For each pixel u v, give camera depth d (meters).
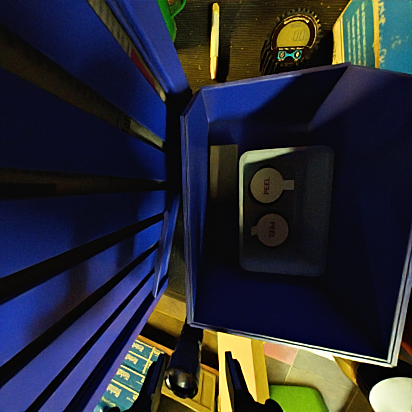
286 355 1.075
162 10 0.189
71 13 0.058
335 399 1.039
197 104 0.145
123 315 0.158
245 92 0.169
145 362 0.998
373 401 0.140
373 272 0.112
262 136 0.217
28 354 0.080
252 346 0.761
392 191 0.099
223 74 0.221
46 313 0.076
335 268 0.151
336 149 0.151
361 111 0.123
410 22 0.121
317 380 1.049
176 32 0.227
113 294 0.131
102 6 0.073
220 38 0.215
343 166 0.141
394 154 0.098
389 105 0.102
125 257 0.136
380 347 0.106
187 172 0.116
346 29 0.155
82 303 0.108
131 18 0.079
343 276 0.141
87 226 0.088
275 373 1.114
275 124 0.211
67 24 0.058
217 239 0.254
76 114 0.068
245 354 0.733
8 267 0.058
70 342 0.096
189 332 0.171
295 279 0.190
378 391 0.138
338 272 0.147
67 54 0.060
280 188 0.211
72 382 0.107
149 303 0.218
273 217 0.218
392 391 0.135
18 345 0.067
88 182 0.091
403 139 0.093
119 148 0.098
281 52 0.175
